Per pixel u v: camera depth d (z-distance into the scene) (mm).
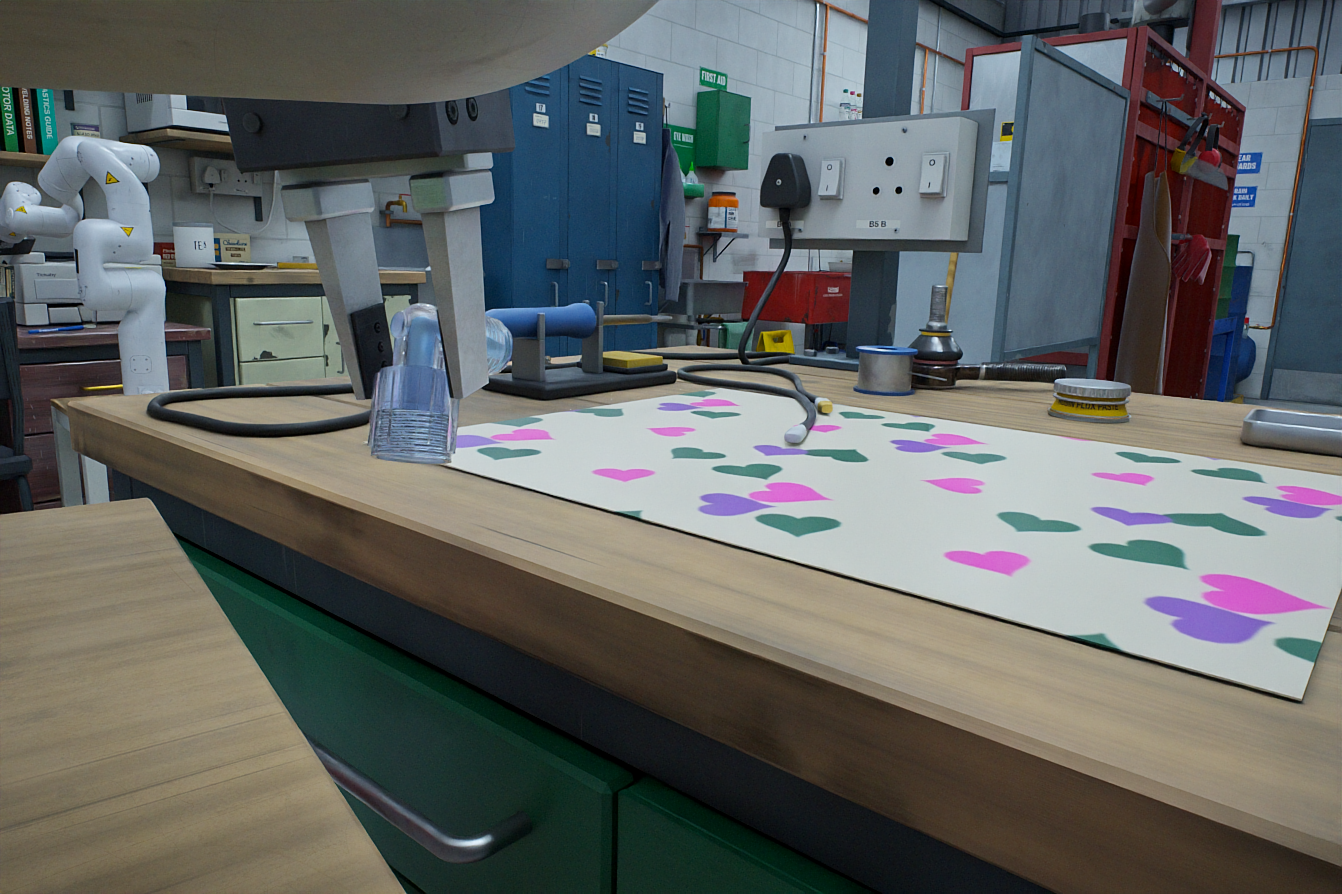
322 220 310
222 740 198
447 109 280
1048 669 272
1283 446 617
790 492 463
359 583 474
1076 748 228
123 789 179
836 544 380
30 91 2627
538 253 3773
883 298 1009
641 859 343
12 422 2283
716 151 5044
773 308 5307
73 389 2357
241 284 2737
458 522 403
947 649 284
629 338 4275
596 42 111
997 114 3712
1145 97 3431
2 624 254
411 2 86
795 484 480
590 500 438
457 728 408
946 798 248
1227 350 5798
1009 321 2785
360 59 93
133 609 267
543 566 350
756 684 285
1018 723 240
